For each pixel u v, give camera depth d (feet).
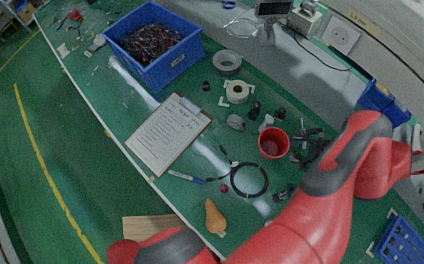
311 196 0.756
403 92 1.176
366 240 1.941
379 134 0.877
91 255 4.520
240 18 3.202
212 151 2.483
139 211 4.849
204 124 2.591
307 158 1.776
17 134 6.025
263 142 2.441
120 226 4.749
